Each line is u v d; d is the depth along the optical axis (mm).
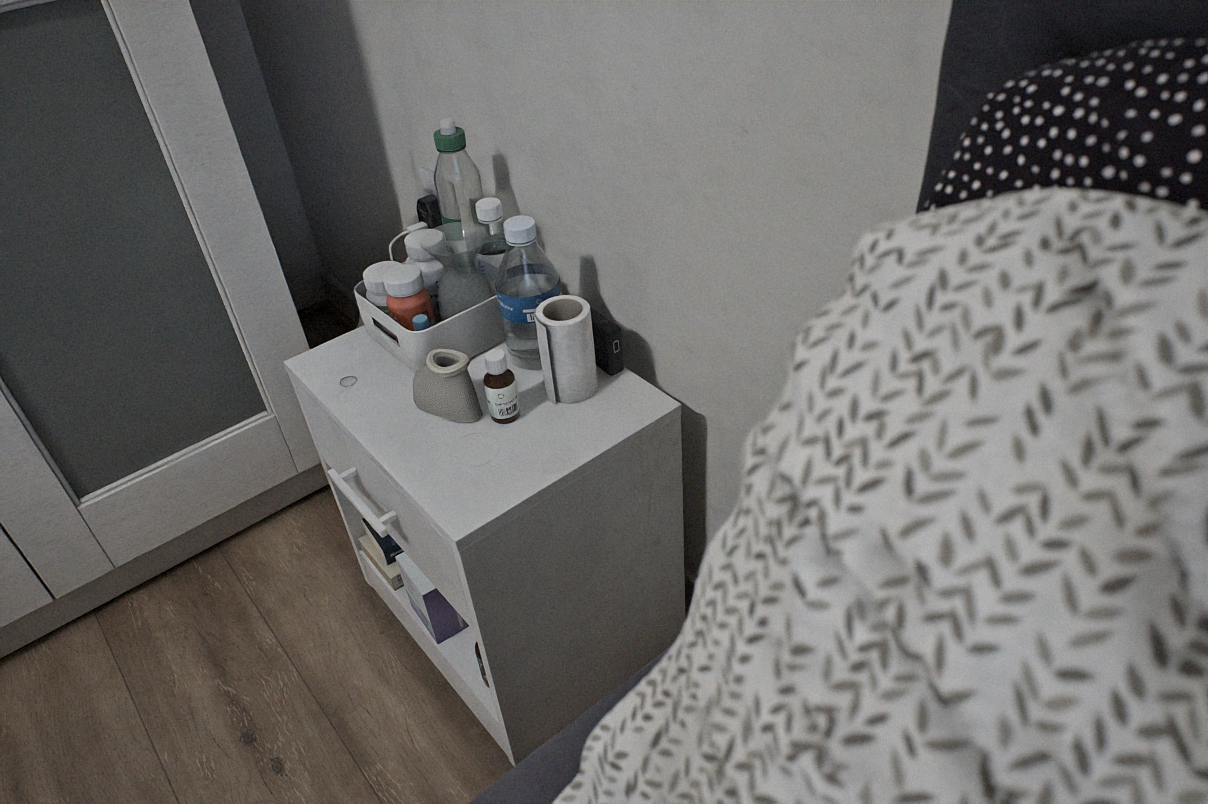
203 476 1303
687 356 973
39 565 1204
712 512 1084
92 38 978
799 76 679
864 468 317
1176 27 393
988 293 319
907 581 296
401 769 1091
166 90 1037
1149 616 258
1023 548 279
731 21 708
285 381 1318
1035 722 265
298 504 1474
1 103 952
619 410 950
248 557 1389
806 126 696
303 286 1912
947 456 302
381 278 1037
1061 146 397
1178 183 358
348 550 1384
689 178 835
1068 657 263
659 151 852
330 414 994
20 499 1146
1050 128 402
